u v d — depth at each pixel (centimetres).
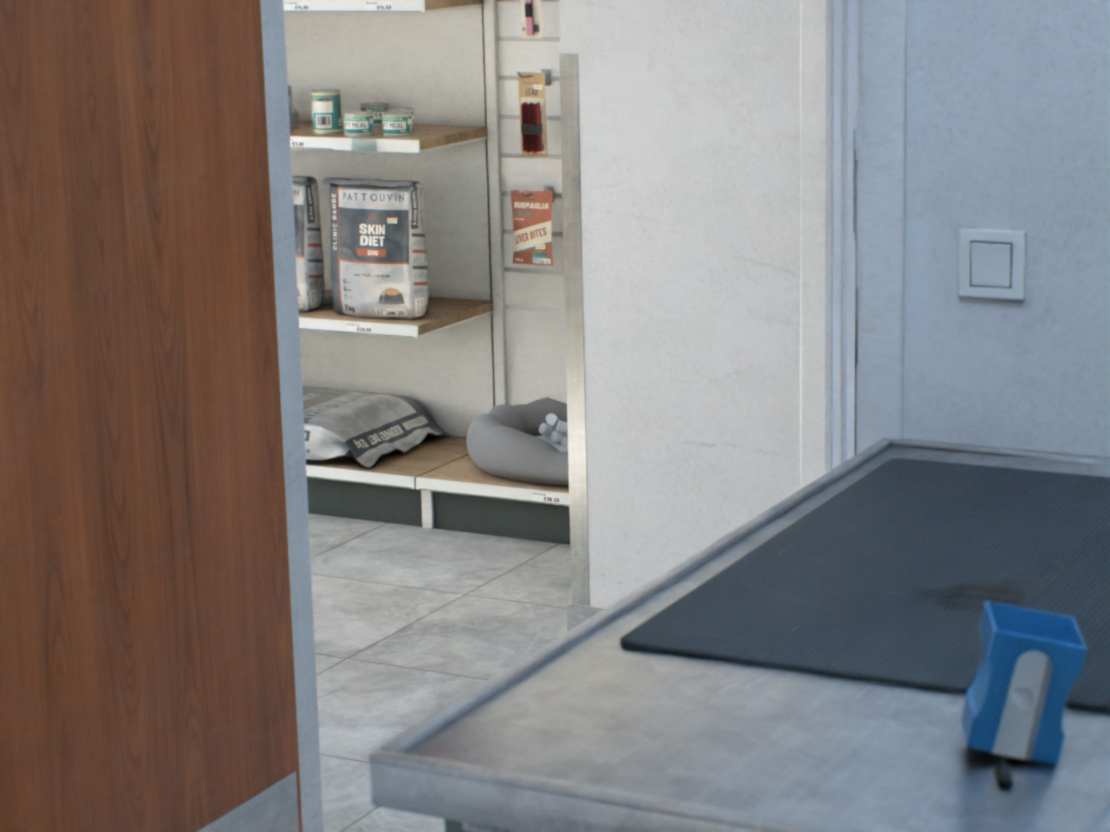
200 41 321.4
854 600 233.7
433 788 192.2
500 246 611.6
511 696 209.8
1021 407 293.8
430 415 632.2
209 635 334.7
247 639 343.6
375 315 593.9
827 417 460.5
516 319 615.7
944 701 205.8
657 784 188.3
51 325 297.6
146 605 320.5
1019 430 294.5
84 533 307.0
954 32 287.8
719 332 468.7
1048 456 291.4
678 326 472.7
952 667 212.9
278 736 353.2
